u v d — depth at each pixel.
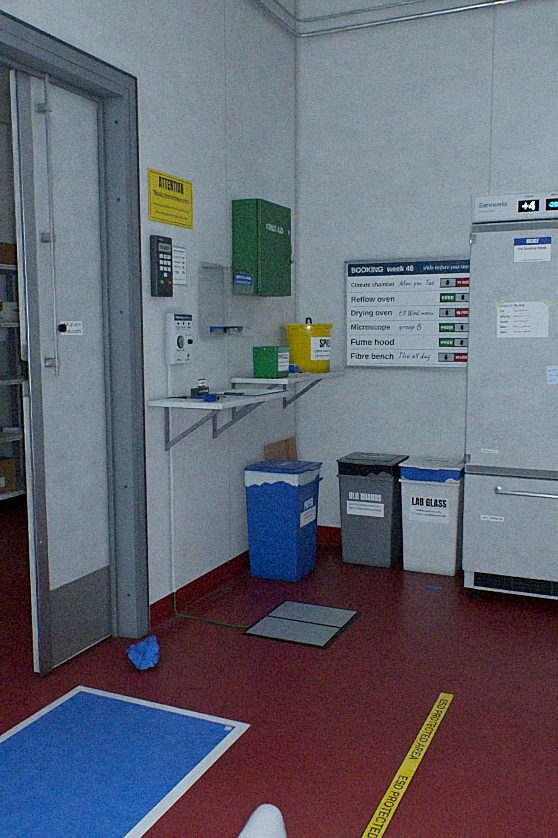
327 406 4.480
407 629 3.268
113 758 2.287
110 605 3.183
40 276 2.728
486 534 3.517
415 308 4.195
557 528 3.388
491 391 3.441
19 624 3.337
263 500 3.879
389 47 4.119
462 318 4.098
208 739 2.391
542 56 3.820
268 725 2.482
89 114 2.925
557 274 3.278
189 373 3.466
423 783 2.165
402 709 2.584
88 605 3.054
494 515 3.494
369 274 4.280
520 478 3.433
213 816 2.021
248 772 2.220
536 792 2.122
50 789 2.135
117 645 3.112
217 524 3.765
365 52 4.173
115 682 2.787
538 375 3.352
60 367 2.844
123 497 3.121
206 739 2.391
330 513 4.543
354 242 4.310
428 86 4.058
